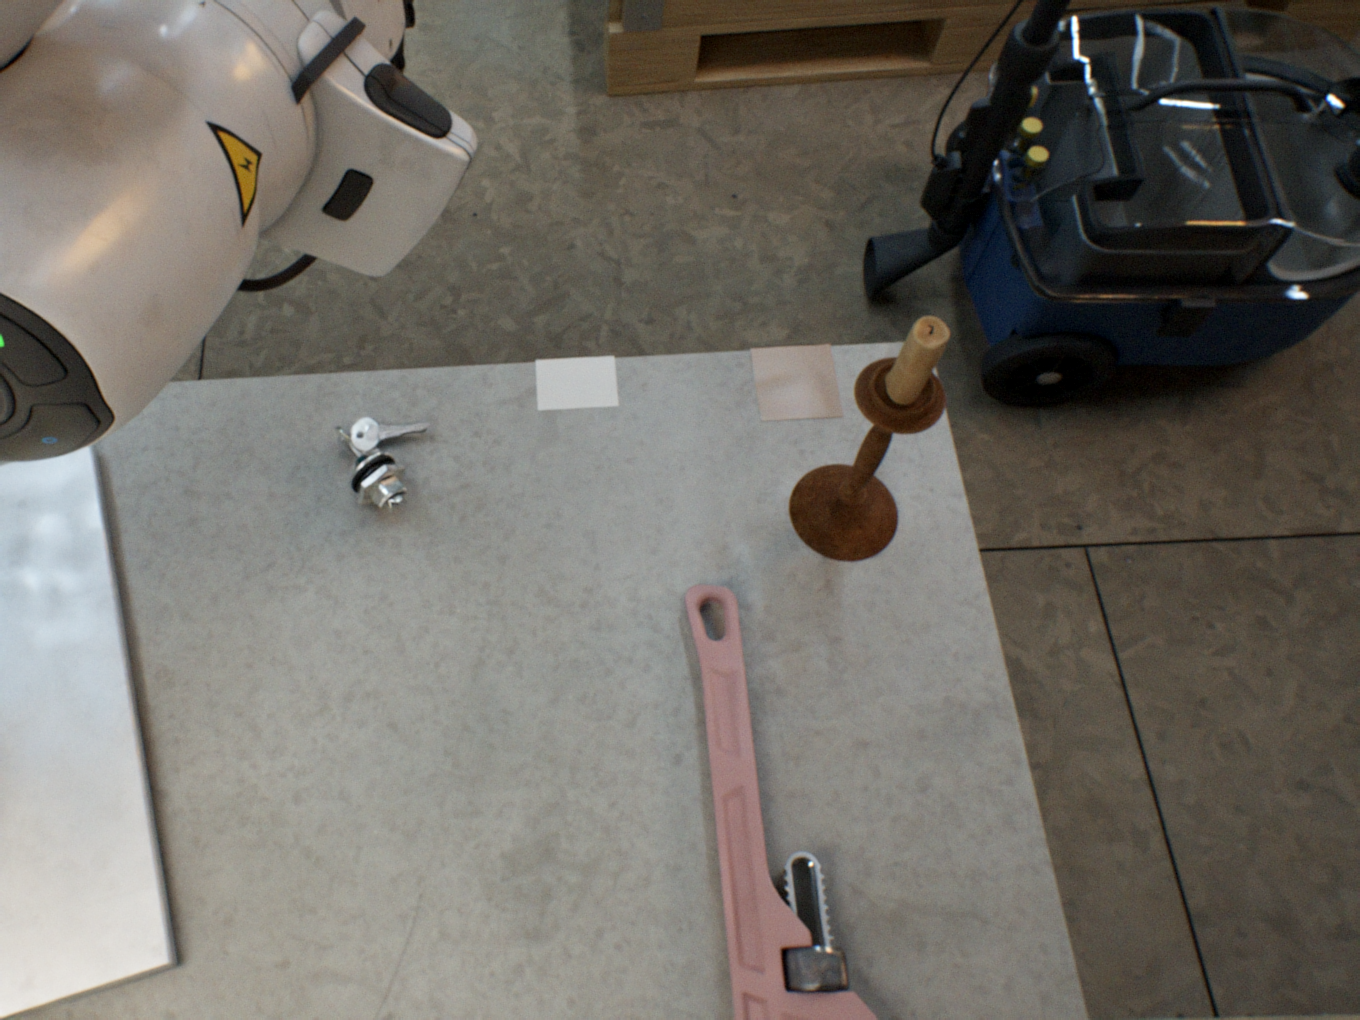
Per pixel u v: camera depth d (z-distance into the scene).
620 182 1.927
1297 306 1.471
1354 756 1.435
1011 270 1.552
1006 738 0.608
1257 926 1.357
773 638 0.641
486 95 2.037
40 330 0.262
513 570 0.670
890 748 0.609
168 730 0.642
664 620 0.650
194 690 0.651
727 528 0.673
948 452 0.684
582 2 2.124
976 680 0.622
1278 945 1.347
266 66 0.342
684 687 0.632
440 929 0.585
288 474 0.710
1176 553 1.569
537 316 1.818
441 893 0.593
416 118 0.379
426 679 0.645
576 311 1.817
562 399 0.719
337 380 0.738
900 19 1.876
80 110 0.288
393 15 0.486
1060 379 1.627
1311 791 1.420
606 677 0.638
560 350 1.786
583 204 1.912
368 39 0.457
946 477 0.677
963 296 1.778
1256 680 1.485
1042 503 1.616
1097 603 1.546
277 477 0.709
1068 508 1.609
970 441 1.667
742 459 0.692
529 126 1.997
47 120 0.282
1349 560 1.547
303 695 0.646
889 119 1.947
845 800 0.599
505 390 0.726
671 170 1.931
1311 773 1.429
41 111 0.284
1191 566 1.559
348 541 0.686
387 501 0.675
